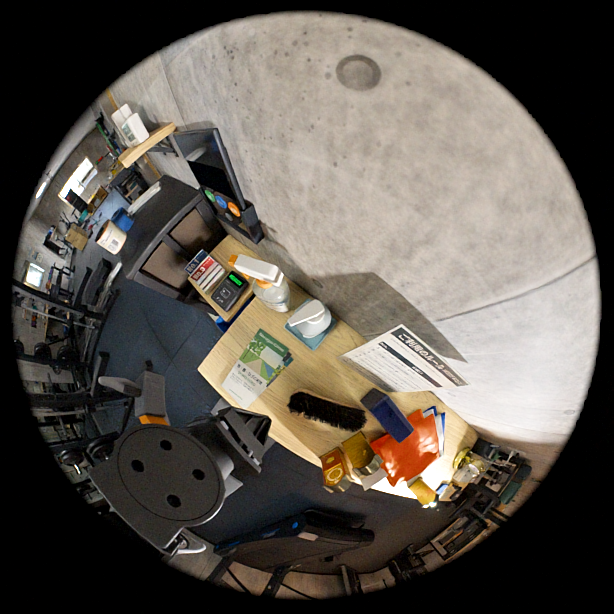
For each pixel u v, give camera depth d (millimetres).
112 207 1741
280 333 453
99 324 1033
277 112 76
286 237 282
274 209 226
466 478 227
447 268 110
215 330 1141
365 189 110
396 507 681
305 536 396
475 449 293
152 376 104
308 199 164
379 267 182
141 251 298
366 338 451
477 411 236
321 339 444
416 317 201
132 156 99
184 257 451
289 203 191
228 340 446
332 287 330
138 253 297
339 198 137
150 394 92
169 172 361
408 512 619
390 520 606
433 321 178
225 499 732
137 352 1064
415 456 321
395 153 68
